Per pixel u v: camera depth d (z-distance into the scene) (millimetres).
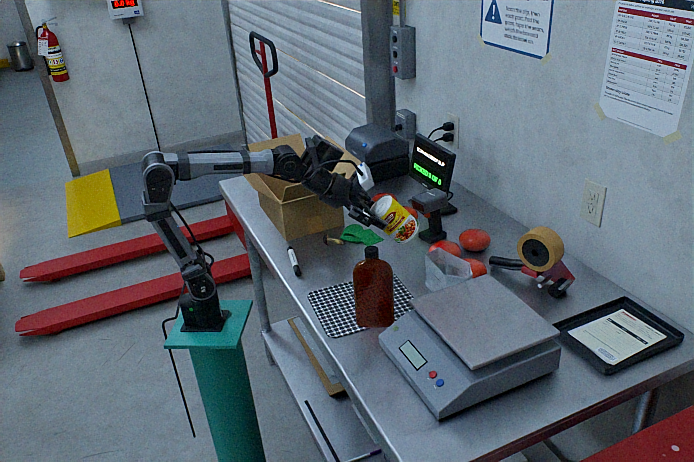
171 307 3069
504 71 1696
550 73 1527
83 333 2928
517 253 1652
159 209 1211
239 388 1472
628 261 1450
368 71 2324
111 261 3412
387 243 1748
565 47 1456
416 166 1915
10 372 2710
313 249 1747
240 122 5103
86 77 4445
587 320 1375
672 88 1214
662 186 1300
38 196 4431
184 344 1348
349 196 1352
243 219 1948
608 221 1476
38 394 2571
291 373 2292
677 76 1196
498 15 1655
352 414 2088
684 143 1222
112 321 2998
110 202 4155
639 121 1310
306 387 2220
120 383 2596
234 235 3696
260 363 2647
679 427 1130
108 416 2429
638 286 1441
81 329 2957
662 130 1262
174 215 3997
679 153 1239
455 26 1859
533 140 1658
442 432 1124
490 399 1188
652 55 1237
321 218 1816
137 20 4420
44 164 5008
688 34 1151
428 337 1258
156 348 2788
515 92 1675
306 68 3092
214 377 1422
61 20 4216
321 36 2797
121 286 3276
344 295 1529
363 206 1350
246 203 2048
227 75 4879
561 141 1556
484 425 1131
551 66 1517
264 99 4016
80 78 4431
